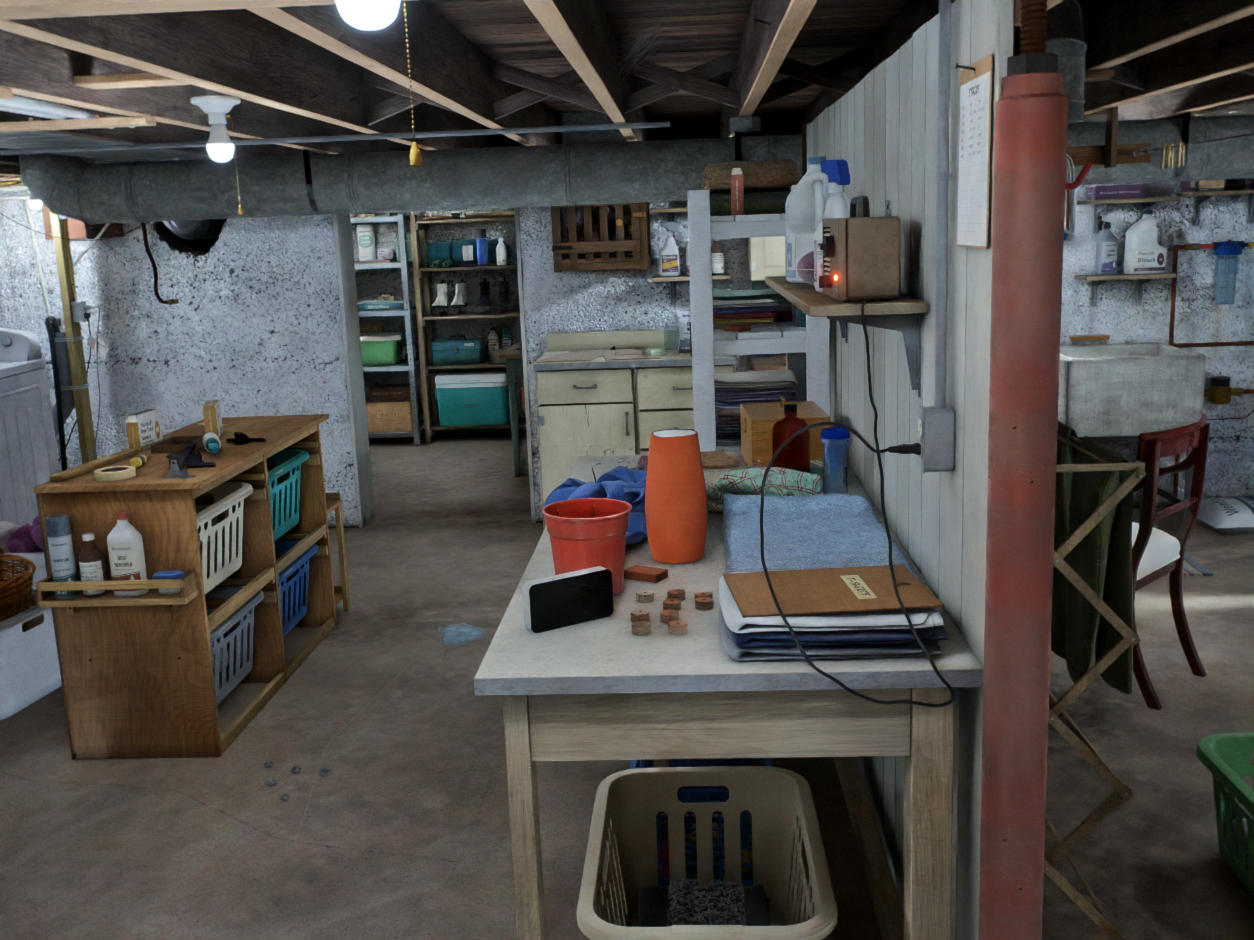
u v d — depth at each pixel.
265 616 4.199
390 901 2.823
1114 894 2.738
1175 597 4.004
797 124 6.061
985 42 1.688
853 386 3.173
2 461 5.446
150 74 2.799
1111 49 2.786
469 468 7.977
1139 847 2.935
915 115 2.216
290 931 2.716
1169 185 5.938
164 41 2.350
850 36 3.609
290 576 4.808
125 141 3.942
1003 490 1.648
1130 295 6.054
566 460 5.760
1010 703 1.698
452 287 9.140
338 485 6.421
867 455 2.951
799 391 4.318
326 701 4.057
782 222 3.498
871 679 1.799
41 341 6.350
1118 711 3.732
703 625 2.029
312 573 4.802
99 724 3.645
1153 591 4.883
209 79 2.570
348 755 3.627
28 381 5.714
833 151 3.465
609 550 2.167
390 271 9.143
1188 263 6.007
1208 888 2.748
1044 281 1.579
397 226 9.065
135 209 4.667
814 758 3.487
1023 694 1.690
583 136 5.655
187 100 3.448
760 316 3.707
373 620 4.894
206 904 2.841
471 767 3.514
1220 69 3.144
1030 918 1.761
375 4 1.091
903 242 2.376
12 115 3.279
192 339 6.314
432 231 9.061
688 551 2.391
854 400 3.161
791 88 3.741
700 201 3.460
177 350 6.327
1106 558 2.459
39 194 4.683
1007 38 1.613
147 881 2.954
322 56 3.379
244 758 3.634
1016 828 1.731
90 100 2.885
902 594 1.909
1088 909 2.479
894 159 2.452
